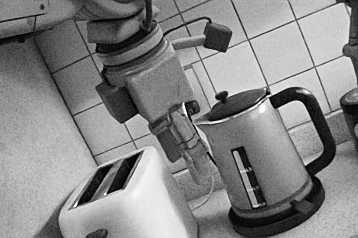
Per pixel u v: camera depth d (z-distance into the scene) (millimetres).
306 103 704
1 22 283
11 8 286
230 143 695
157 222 638
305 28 874
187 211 793
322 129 711
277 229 694
